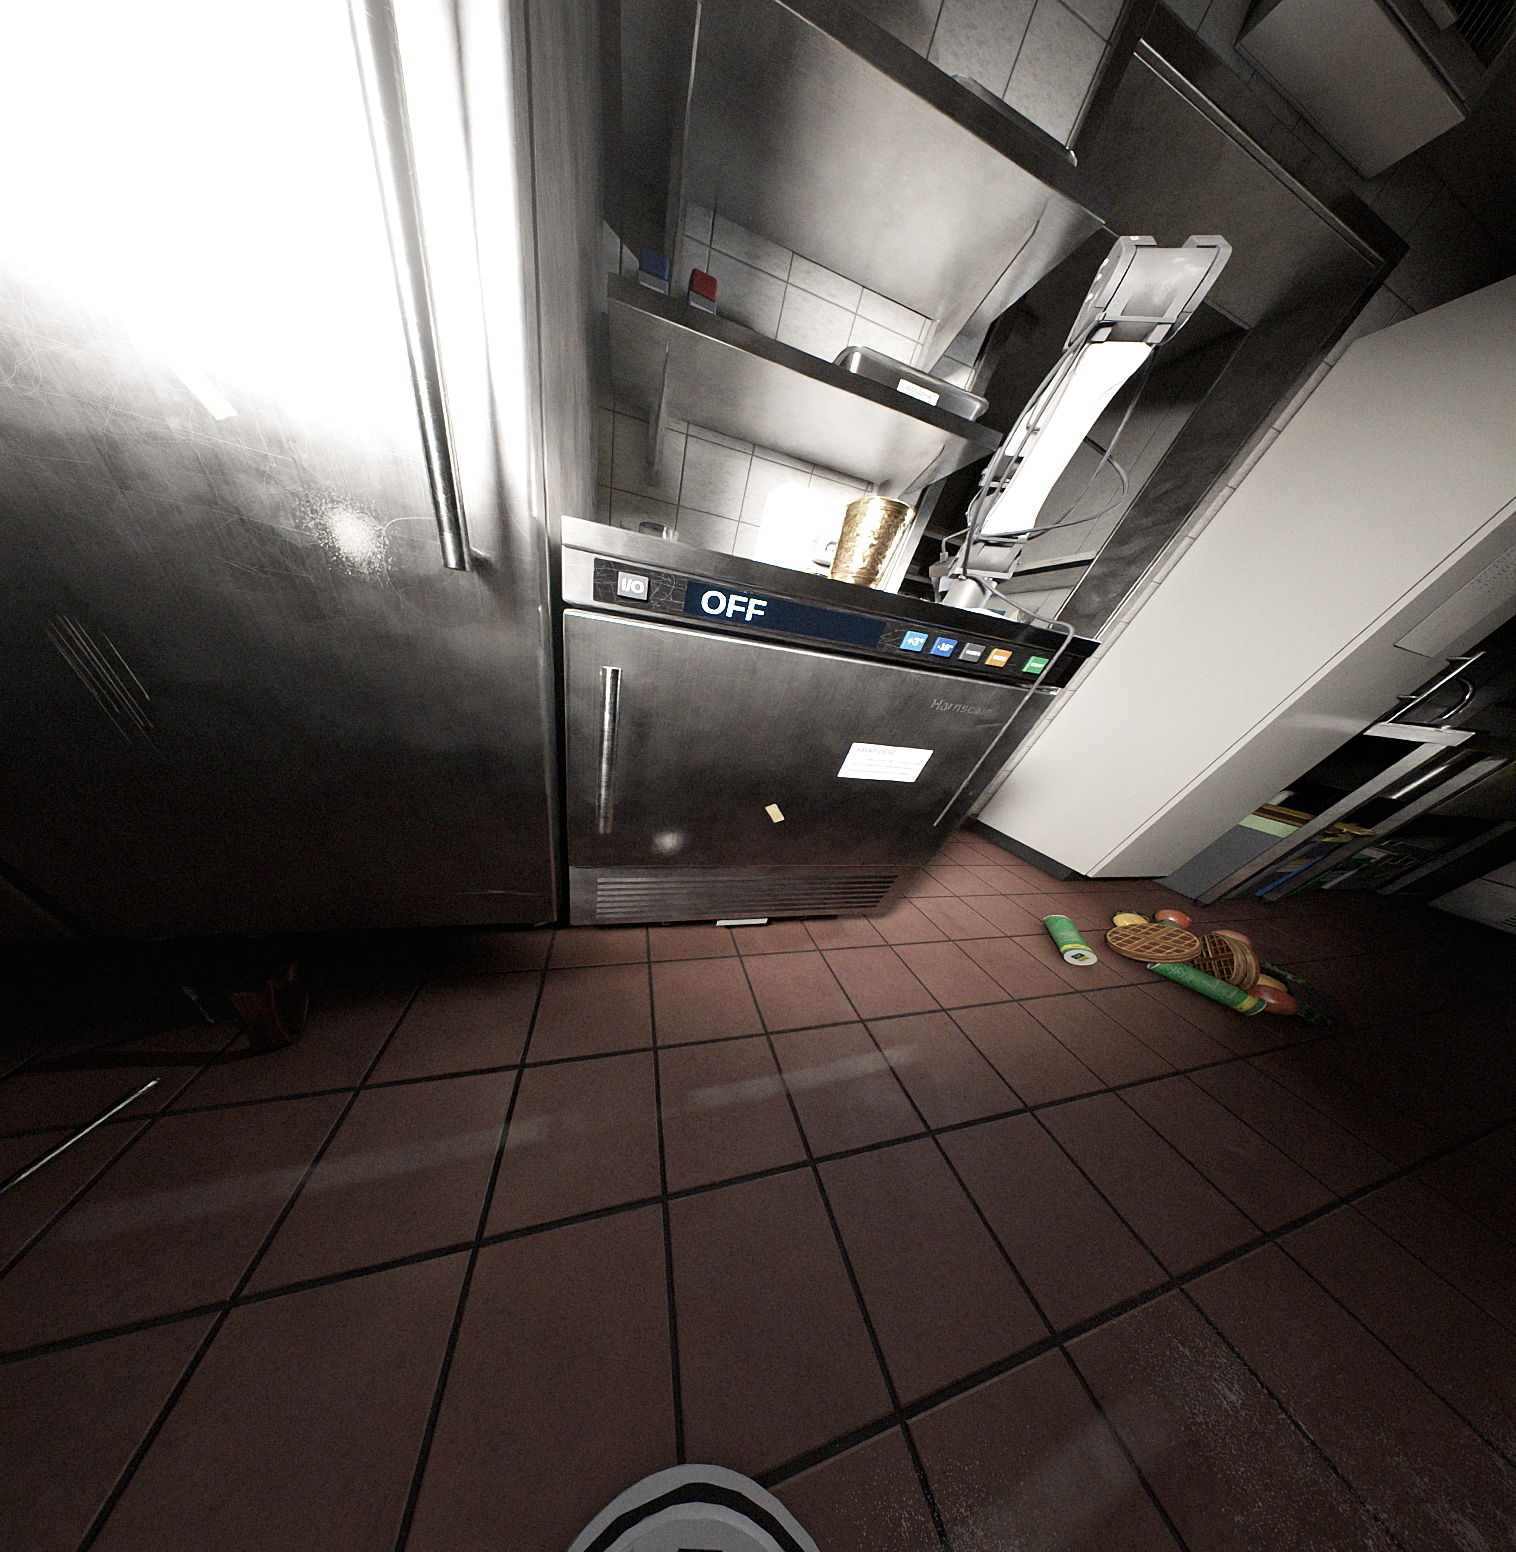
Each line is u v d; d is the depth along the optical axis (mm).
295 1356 330
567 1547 275
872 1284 418
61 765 395
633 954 806
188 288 246
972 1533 302
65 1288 344
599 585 387
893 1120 577
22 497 284
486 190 245
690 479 857
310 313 260
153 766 413
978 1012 798
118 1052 513
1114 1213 510
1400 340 875
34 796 408
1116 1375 385
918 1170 522
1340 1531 325
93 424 270
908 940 986
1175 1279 459
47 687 355
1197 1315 432
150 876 491
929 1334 392
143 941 661
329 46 210
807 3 433
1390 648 925
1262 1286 464
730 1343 369
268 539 323
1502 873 1577
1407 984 1141
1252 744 1059
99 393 263
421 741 451
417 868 564
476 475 323
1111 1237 486
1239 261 887
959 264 666
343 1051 554
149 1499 271
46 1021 534
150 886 499
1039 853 1540
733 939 895
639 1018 671
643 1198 455
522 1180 454
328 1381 321
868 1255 439
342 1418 308
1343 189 765
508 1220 422
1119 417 1711
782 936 929
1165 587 1231
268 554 328
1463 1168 639
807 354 604
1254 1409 378
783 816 644
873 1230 459
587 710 467
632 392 729
